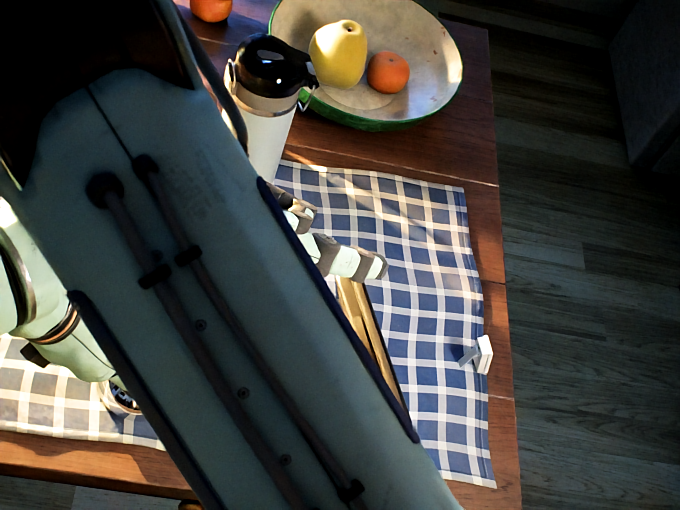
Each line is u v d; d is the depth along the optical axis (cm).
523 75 263.9
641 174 251.8
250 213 35.6
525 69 265.6
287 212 73.2
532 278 221.8
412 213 124.0
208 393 34.4
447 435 106.2
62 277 35.2
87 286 34.7
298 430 34.9
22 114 32.6
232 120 39.1
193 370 34.2
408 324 113.7
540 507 187.8
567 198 239.9
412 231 122.3
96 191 32.4
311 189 122.3
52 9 32.2
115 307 34.5
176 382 34.7
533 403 201.6
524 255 225.3
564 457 195.8
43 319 70.6
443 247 121.9
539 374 206.4
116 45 33.3
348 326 38.0
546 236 230.6
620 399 207.7
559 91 263.6
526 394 202.5
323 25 138.3
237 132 38.9
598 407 205.1
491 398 110.5
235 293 34.3
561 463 194.8
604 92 268.1
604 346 215.2
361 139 129.7
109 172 32.9
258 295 34.6
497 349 114.8
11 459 93.1
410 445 38.2
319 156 126.1
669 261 235.7
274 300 34.9
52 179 33.4
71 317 74.8
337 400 35.5
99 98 33.1
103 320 35.0
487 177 131.3
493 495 103.4
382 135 131.2
